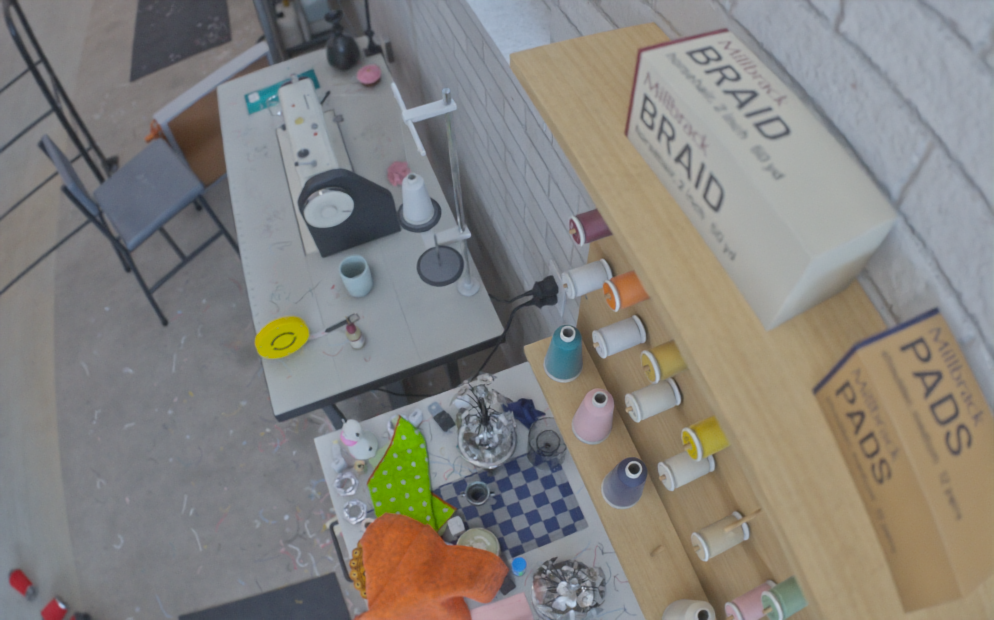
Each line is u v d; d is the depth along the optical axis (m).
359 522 1.231
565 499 1.248
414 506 1.232
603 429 0.958
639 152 0.505
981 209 0.305
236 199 1.693
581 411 0.945
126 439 2.137
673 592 0.877
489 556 1.132
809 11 0.390
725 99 0.413
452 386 1.794
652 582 0.886
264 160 1.760
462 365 2.274
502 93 1.207
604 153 0.507
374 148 1.765
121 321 2.387
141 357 2.305
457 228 1.349
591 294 0.958
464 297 1.524
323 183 1.375
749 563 0.690
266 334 1.350
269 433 2.156
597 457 0.985
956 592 0.271
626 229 0.470
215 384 2.248
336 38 1.843
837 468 0.377
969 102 0.286
